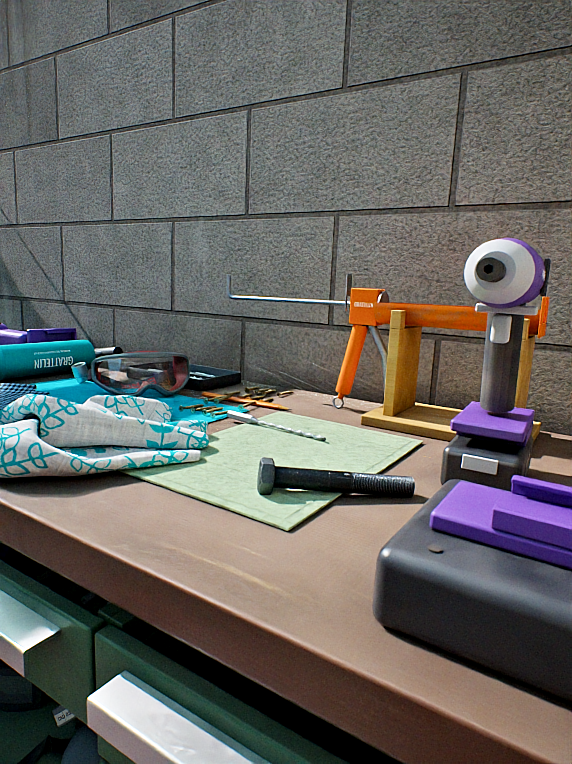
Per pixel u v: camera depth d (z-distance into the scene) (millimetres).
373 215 872
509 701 249
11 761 678
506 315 486
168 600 338
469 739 236
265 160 973
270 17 928
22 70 1332
